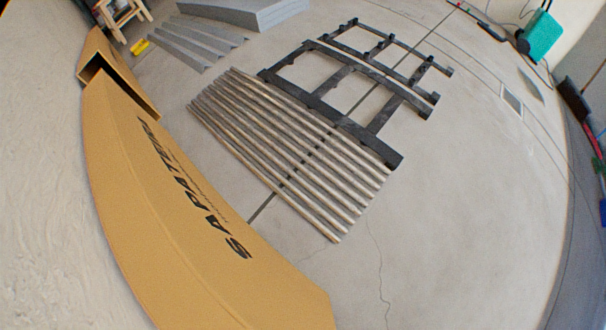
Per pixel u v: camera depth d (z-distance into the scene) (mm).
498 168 445
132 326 83
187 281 106
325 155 460
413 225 407
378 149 434
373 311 353
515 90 565
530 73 643
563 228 362
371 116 492
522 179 432
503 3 661
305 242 402
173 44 659
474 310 330
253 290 151
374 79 503
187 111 517
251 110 505
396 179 440
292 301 194
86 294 63
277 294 183
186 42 624
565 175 431
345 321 348
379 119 459
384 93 518
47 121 87
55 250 54
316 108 470
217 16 668
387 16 677
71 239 78
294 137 459
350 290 369
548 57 641
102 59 488
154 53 663
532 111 532
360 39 604
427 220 409
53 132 98
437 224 405
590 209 361
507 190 423
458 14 777
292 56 536
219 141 478
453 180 436
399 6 729
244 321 100
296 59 566
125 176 131
